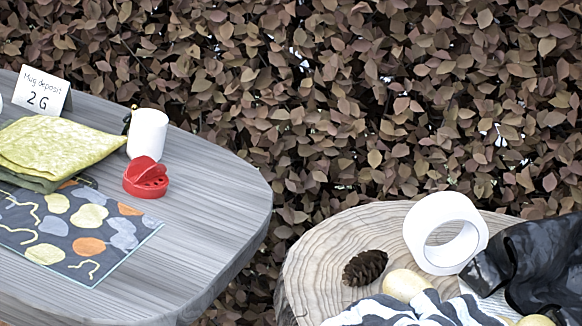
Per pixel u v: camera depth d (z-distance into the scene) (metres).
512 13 1.713
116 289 1.268
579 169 1.767
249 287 2.688
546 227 1.380
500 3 1.692
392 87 1.809
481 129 1.788
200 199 1.499
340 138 1.875
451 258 1.397
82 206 1.403
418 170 1.872
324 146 1.882
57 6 2.046
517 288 1.353
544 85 1.730
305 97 1.939
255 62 1.886
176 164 1.572
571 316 1.274
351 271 1.311
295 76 2.395
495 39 1.701
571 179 1.784
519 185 1.893
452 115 1.810
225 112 1.958
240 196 1.532
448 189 1.903
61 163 1.415
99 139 1.521
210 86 1.980
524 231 1.361
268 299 2.481
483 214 1.569
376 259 1.335
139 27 1.995
